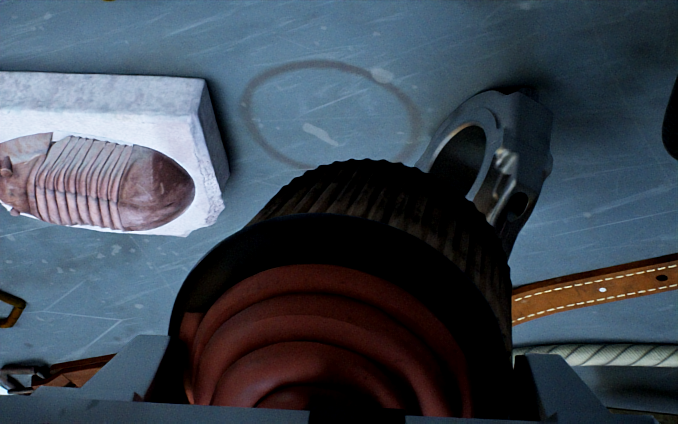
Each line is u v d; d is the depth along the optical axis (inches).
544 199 22.44
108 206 21.82
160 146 21.45
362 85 20.98
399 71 20.64
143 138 21.38
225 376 10.20
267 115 21.82
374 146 22.03
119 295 26.42
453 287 10.30
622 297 23.95
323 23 20.09
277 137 22.20
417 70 20.57
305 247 10.33
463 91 20.77
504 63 20.19
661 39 19.37
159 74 21.44
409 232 10.47
